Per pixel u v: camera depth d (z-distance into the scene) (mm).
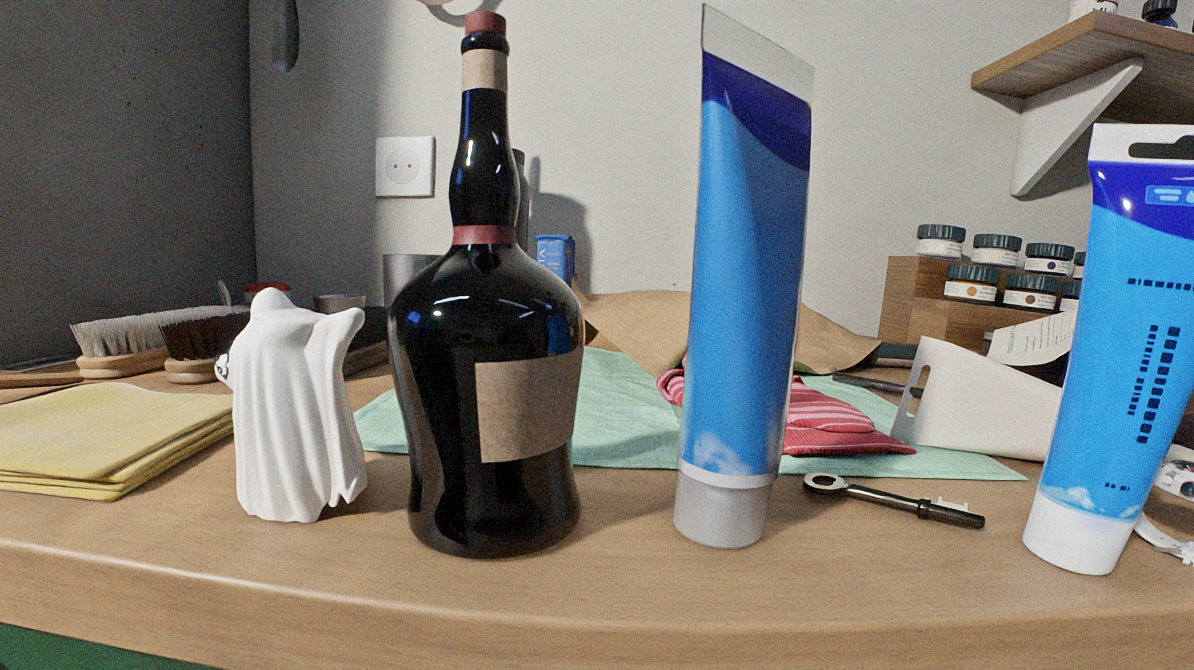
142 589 130
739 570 153
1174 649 131
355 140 631
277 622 131
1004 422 248
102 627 136
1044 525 155
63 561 129
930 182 628
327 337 157
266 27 583
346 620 129
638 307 429
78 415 225
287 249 676
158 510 158
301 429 158
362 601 128
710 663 130
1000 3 550
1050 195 623
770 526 181
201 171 544
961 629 127
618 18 581
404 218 663
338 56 597
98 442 186
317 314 164
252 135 627
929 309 545
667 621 129
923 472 234
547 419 148
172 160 497
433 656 132
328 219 663
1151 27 390
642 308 426
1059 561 150
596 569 152
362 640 131
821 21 572
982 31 563
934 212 640
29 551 129
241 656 136
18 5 313
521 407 140
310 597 128
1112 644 130
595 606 134
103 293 432
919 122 605
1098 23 393
